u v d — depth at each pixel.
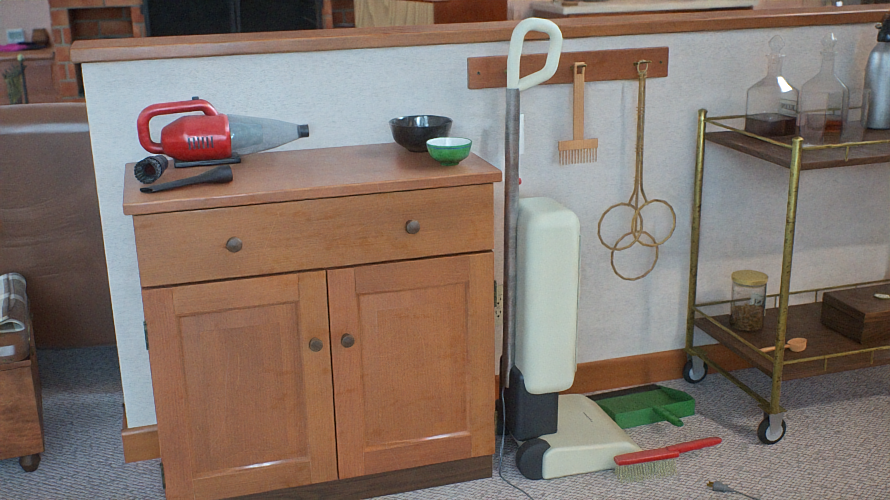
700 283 2.907
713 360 2.979
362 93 2.467
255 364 2.162
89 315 2.893
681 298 2.903
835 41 2.804
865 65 2.855
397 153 2.374
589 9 5.525
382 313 2.212
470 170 2.187
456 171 2.181
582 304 2.815
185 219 2.029
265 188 2.068
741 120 2.791
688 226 2.841
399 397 2.283
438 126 2.327
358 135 2.494
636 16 2.743
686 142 2.762
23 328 2.431
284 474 2.255
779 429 2.552
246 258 2.088
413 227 2.140
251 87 2.387
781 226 2.931
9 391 2.419
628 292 2.847
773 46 2.753
